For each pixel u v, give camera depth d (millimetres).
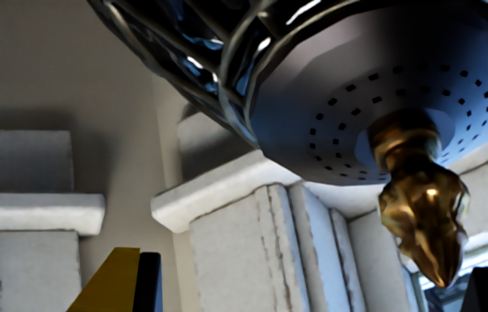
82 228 953
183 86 192
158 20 182
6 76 1054
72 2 1129
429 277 158
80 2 1131
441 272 156
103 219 988
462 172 943
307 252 896
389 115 164
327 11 155
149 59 198
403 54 156
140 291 88
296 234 910
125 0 188
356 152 173
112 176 1016
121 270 89
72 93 1060
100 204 937
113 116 1056
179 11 175
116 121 1053
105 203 998
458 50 157
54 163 987
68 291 917
